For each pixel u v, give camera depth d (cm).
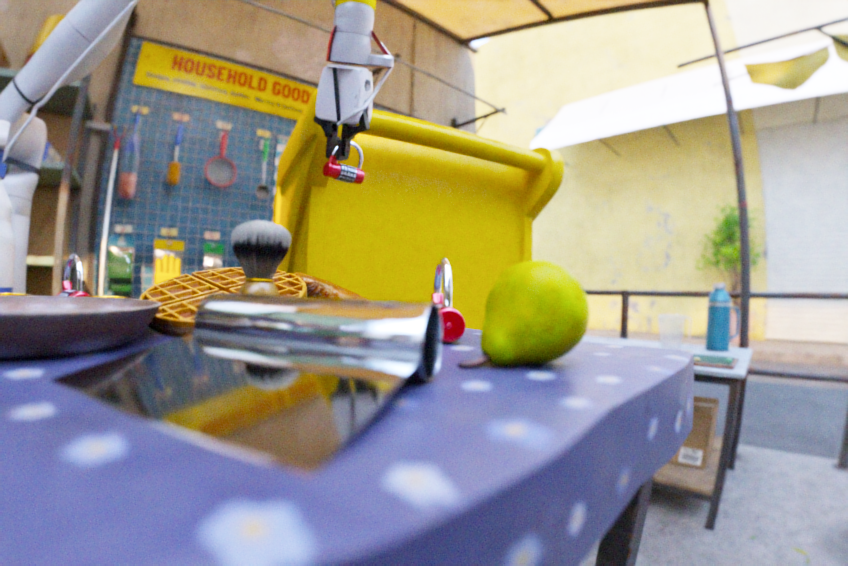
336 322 19.3
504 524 9.2
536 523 10.1
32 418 9.1
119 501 6.2
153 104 150.0
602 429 14.1
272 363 16.9
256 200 186.5
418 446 11.1
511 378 20.2
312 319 19.7
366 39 58.1
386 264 104.8
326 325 19.4
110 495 6.4
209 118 168.5
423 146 110.0
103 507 5.9
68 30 39.3
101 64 135.1
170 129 156.4
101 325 18.8
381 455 10.3
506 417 13.8
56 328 16.1
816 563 65.5
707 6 148.0
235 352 18.4
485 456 10.3
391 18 248.2
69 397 11.7
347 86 60.8
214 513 6.6
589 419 13.5
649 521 104.9
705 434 112.8
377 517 7.3
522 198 127.3
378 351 18.3
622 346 30.9
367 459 10.0
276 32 193.2
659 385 19.0
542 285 22.0
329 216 97.2
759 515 94.4
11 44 106.8
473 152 105.4
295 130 103.8
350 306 19.9
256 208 186.6
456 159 115.5
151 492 6.9
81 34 40.4
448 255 114.2
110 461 7.8
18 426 8.3
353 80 60.1
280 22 194.3
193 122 163.4
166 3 151.4
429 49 272.5
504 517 9.1
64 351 17.4
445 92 283.0
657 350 28.1
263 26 187.7
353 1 53.8
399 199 106.5
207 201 170.0
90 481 6.7
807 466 117.7
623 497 16.2
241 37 180.0
